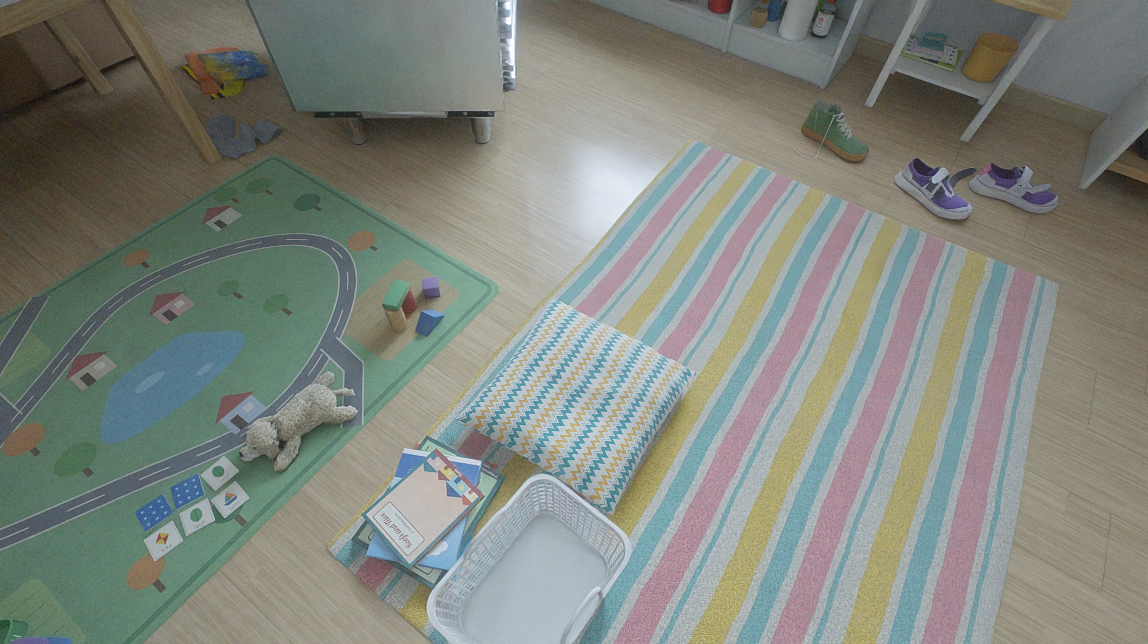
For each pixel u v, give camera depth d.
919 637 1.020
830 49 2.017
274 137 1.814
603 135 1.873
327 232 1.568
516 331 1.391
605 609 1.031
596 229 1.613
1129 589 1.083
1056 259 1.598
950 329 1.431
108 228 1.558
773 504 1.155
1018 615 1.050
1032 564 1.105
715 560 1.086
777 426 1.259
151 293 1.425
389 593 1.036
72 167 1.700
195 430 1.212
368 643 0.992
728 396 1.300
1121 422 1.296
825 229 1.633
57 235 1.537
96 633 0.985
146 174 1.692
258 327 1.374
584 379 1.208
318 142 1.806
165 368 1.299
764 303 1.464
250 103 1.918
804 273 1.531
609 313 1.431
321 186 1.678
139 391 1.262
